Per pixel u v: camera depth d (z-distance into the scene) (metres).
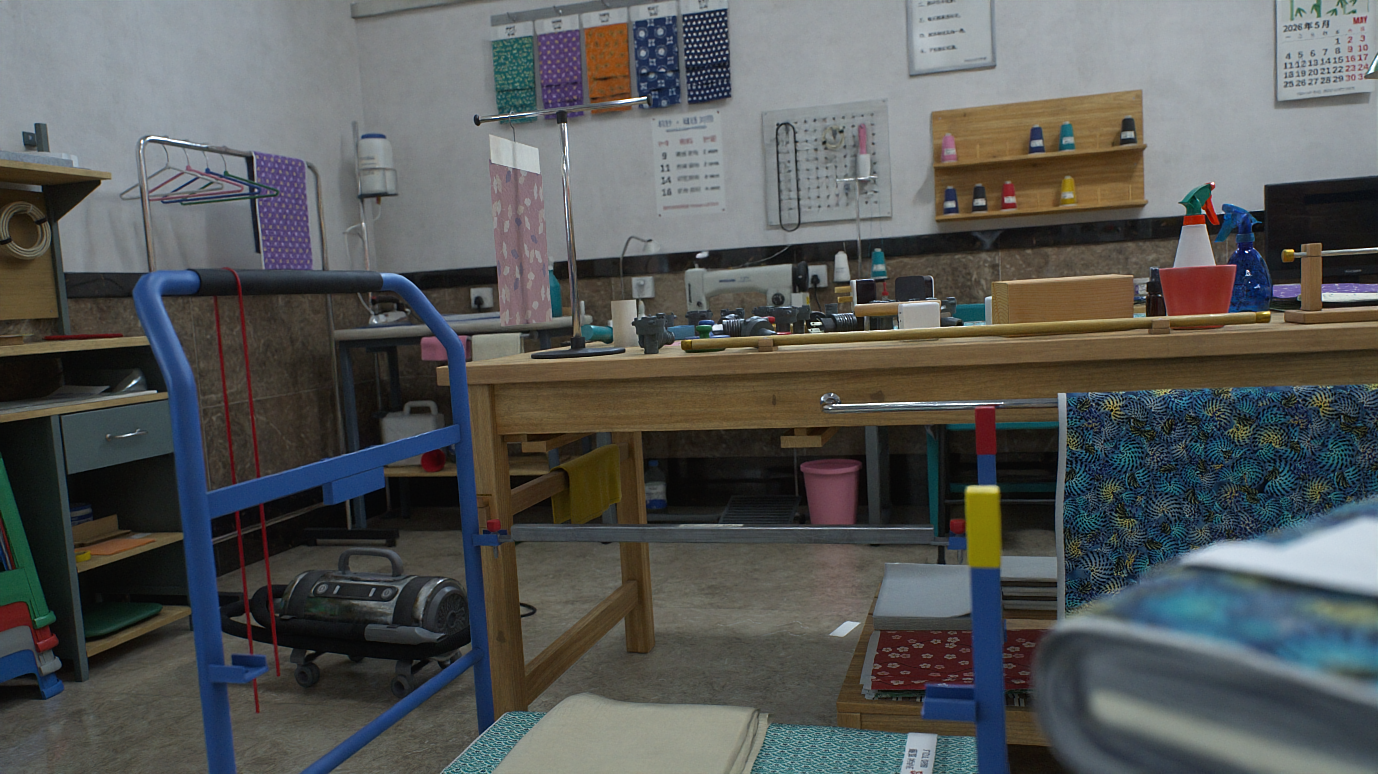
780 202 4.158
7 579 2.487
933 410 1.563
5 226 2.853
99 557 2.755
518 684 1.916
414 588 2.441
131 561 3.102
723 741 1.443
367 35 4.646
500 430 1.863
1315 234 3.568
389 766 2.059
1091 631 0.414
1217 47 3.731
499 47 4.444
